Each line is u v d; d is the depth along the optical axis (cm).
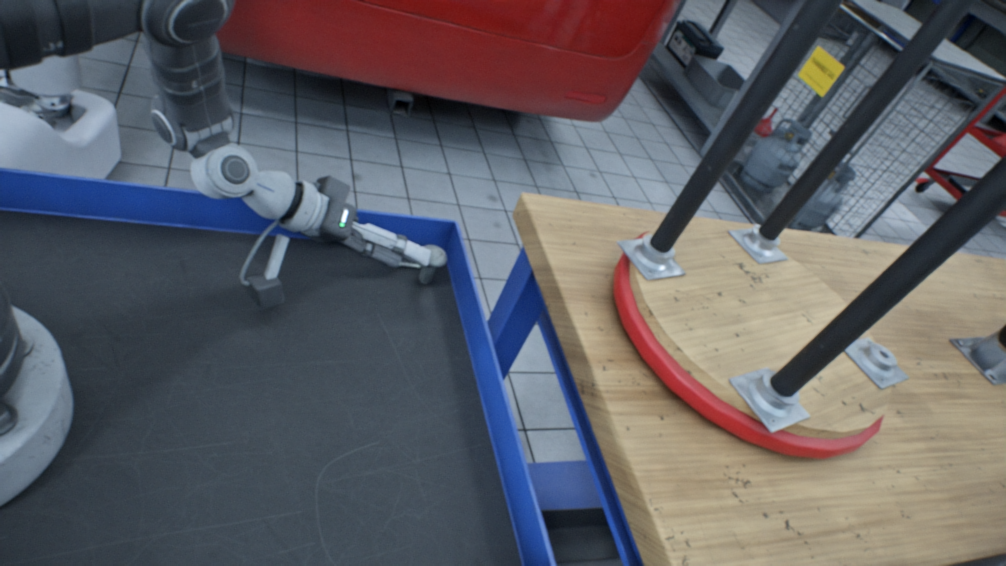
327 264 63.6
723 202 302.6
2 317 36.5
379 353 57.7
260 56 195.2
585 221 77.2
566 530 125.0
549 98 227.6
